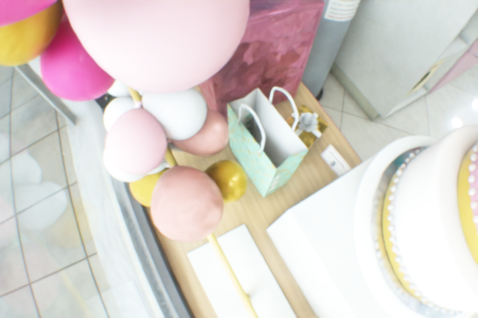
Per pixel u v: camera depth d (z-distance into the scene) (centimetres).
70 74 18.7
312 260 35.4
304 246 36.0
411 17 79.0
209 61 17.5
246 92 65.3
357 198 25.5
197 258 59.1
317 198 36.0
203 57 16.7
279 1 46.3
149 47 14.5
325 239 33.6
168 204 32.1
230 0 15.2
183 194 32.4
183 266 58.9
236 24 16.9
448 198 16.3
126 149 28.2
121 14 13.0
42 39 15.1
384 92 112.4
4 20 6.7
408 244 19.1
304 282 48.7
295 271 52.2
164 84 18.0
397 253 20.8
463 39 92.4
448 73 111.0
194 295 56.1
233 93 63.1
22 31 13.0
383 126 129.8
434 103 138.3
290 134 50.2
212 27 15.3
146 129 29.6
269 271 58.0
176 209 31.8
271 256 60.2
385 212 23.6
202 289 56.8
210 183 35.8
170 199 32.2
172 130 33.1
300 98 79.9
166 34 14.1
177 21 13.8
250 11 44.6
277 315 53.6
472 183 14.8
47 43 16.2
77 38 18.3
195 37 15.0
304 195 66.8
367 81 119.9
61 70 18.3
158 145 30.6
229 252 59.8
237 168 43.3
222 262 48.4
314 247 33.2
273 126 55.7
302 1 46.6
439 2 64.8
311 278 41.3
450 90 144.1
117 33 13.8
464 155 17.9
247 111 58.1
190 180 34.0
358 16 103.7
